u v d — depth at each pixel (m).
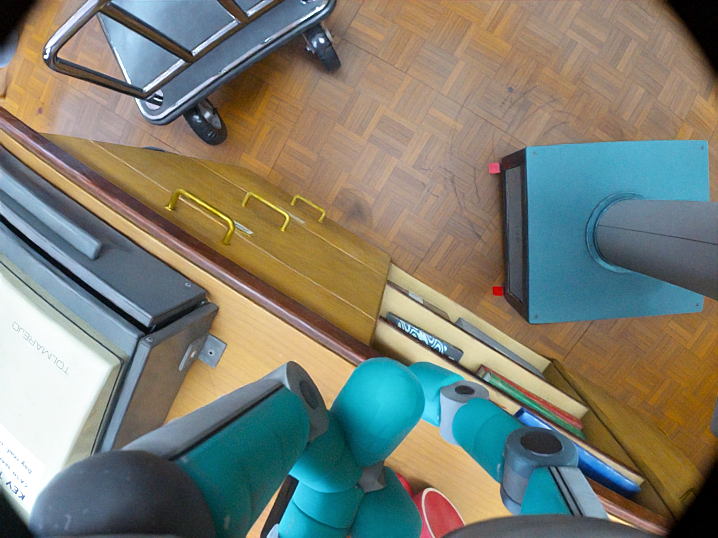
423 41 1.120
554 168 0.860
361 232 1.265
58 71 0.662
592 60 1.048
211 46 0.881
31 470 0.235
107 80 0.790
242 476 0.051
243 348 0.360
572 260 0.893
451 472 0.351
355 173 1.231
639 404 1.223
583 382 1.043
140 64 0.978
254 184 1.006
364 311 0.555
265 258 0.528
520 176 0.926
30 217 0.277
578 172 0.852
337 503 0.105
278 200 0.986
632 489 0.594
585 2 1.015
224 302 0.354
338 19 1.145
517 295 1.042
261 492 0.055
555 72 1.075
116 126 1.333
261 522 0.401
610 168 0.837
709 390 1.169
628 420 0.910
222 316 0.357
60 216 0.277
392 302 0.894
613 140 1.084
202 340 0.349
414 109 1.164
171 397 0.366
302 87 1.204
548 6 1.038
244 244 0.532
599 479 0.600
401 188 1.217
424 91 1.149
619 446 0.714
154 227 0.352
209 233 0.496
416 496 0.330
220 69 0.948
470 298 1.250
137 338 0.255
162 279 0.315
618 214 0.777
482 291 1.239
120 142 1.343
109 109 1.325
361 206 1.249
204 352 0.364
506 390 0.806
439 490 0.357
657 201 0.691
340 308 0.511
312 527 0.102
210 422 0.057
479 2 1.069
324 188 1.257
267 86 1.221
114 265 0.291
